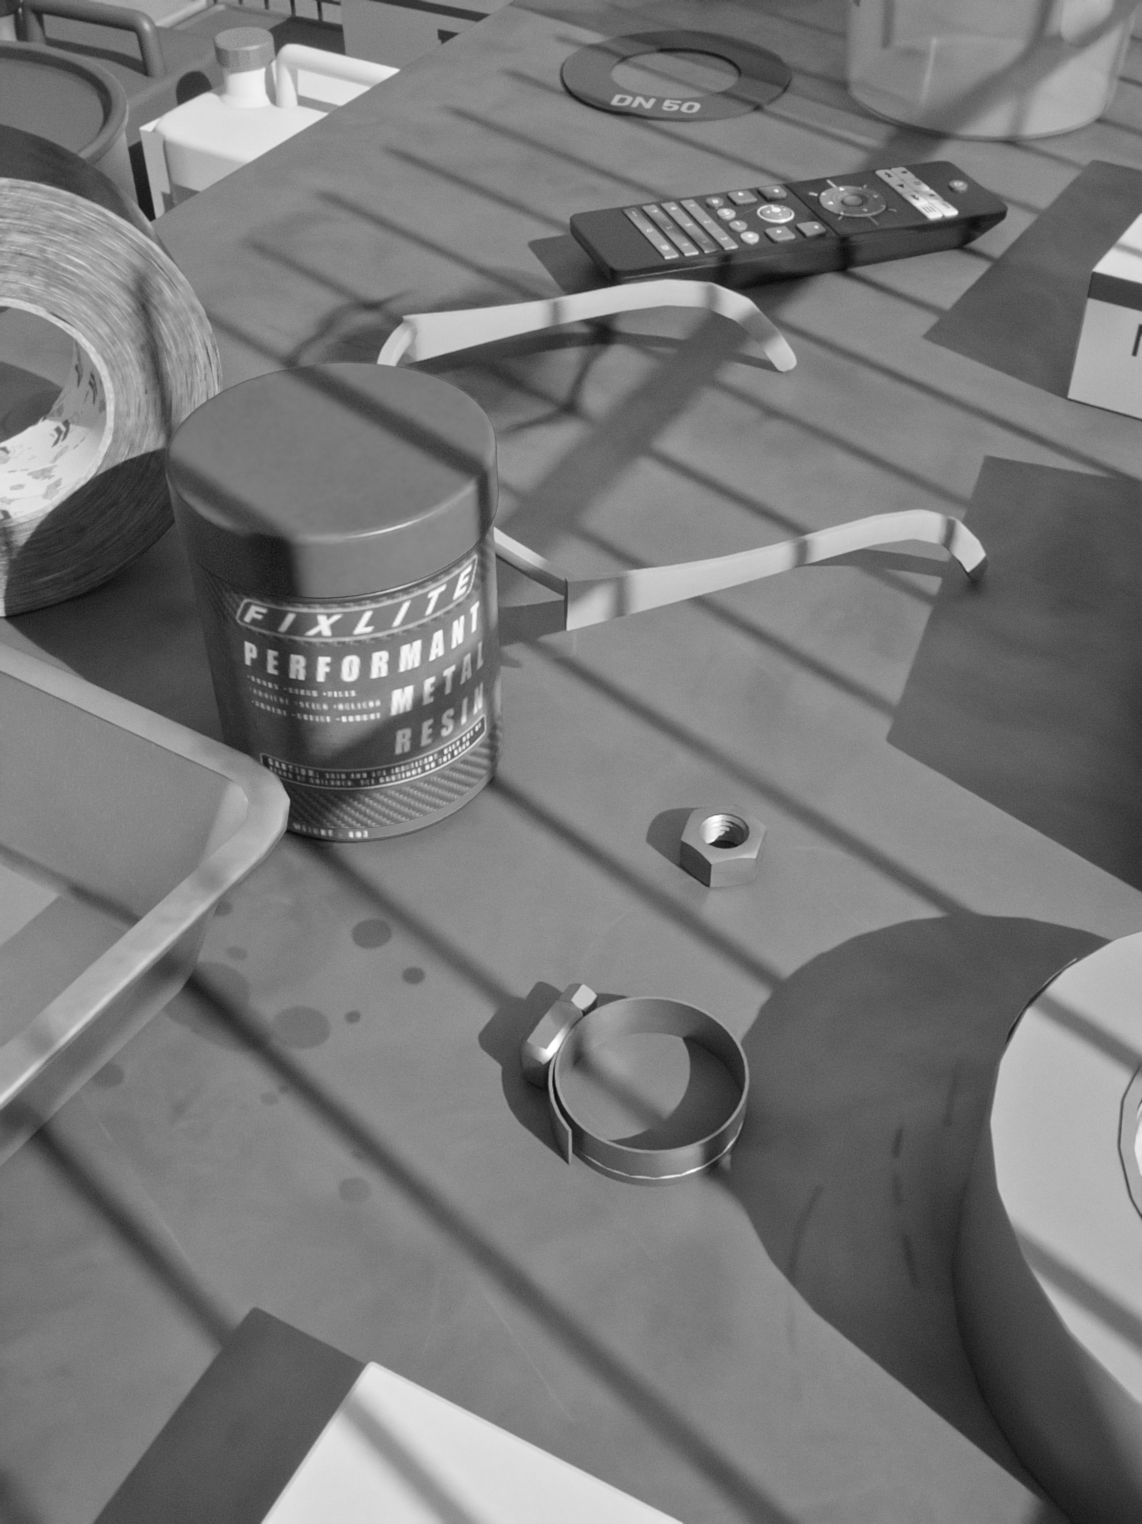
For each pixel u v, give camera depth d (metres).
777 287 0.652
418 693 0.406
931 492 0.550
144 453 0.490
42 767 0.414
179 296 0.466
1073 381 0.585
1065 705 0.473
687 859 0.425
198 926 0.381
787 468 0.561
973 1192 0.326
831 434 0.576
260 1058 0.386
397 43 1.979
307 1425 0.323
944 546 0.493
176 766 0.389
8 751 0.418
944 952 0.408
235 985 0.402
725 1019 0.393
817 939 0.411
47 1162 0.367
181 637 0.499
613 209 0.661
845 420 0.582
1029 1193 0.304
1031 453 0.566
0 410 0.592
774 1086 0.380
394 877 0.427
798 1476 0.315
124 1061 0.386
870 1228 0.353
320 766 0.415
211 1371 0.331
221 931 0.415
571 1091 0.379
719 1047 0.382
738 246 0.639
